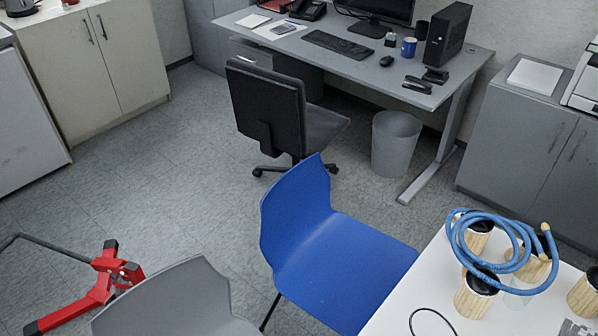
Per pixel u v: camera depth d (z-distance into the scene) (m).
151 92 3.047
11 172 2.347
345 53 2.233
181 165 2.651
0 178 2.312
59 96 2.528
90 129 2.794
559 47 2.069
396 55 2.245
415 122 2.477
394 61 2.190
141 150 2.770
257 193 2.457
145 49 2.849
